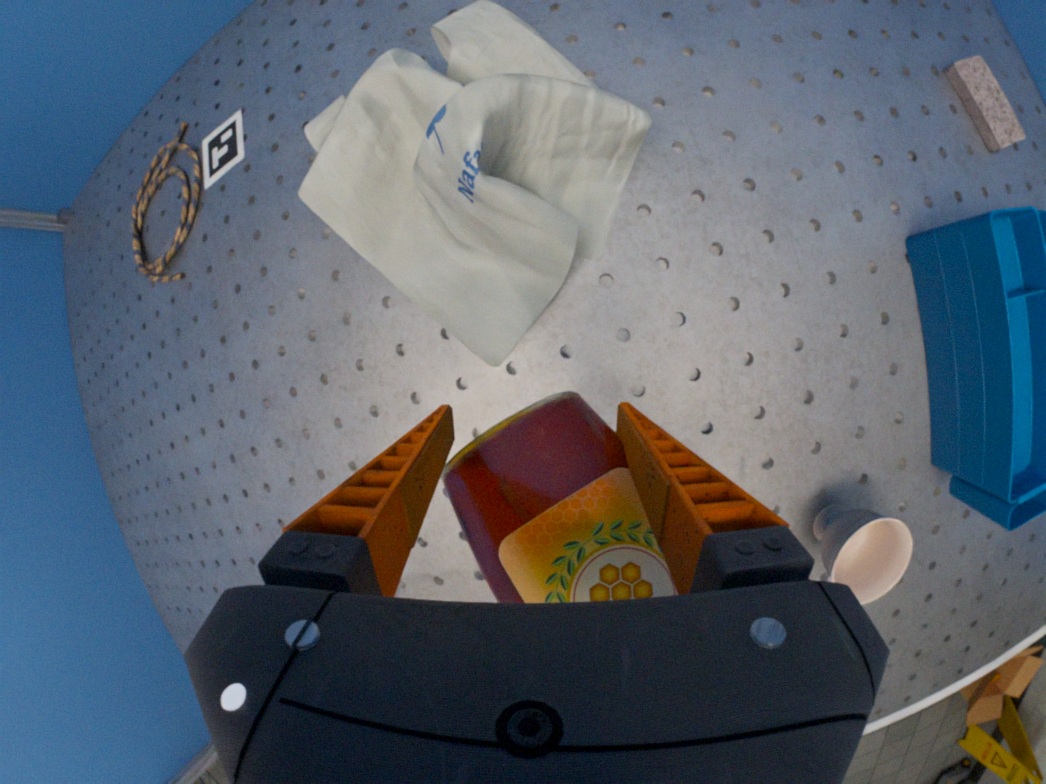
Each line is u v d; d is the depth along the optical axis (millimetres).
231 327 428
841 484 323
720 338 329
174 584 558
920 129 248
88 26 216
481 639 53
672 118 305
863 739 1125
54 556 420
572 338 354
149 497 529
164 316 456
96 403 540
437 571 418
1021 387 199
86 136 386
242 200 401
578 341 353
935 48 217
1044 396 181
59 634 371
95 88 317
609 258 337
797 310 311
